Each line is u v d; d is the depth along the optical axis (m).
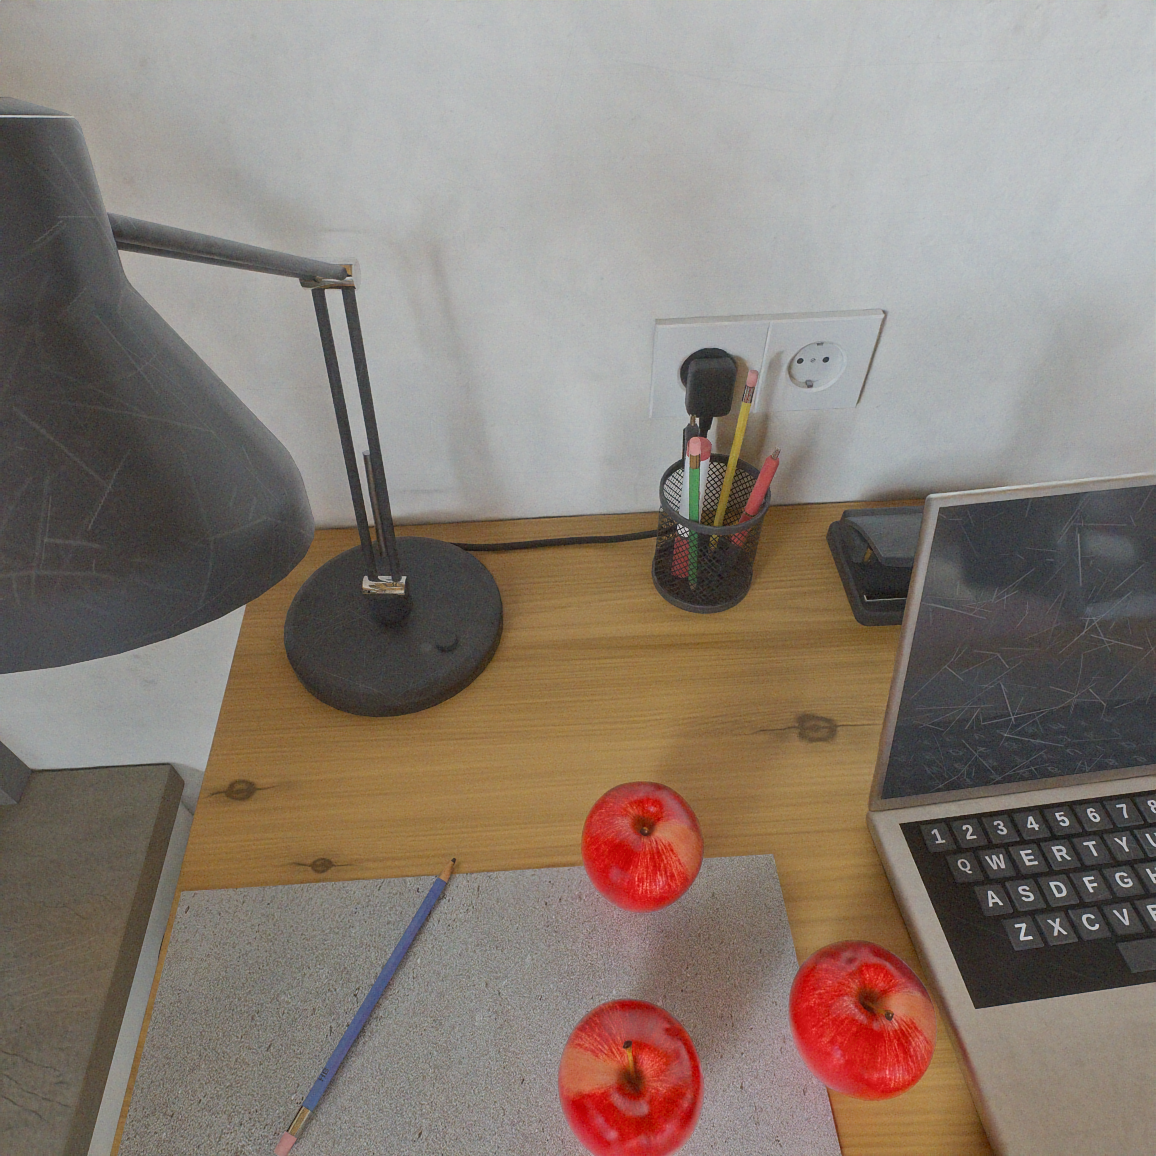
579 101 0.485
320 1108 0.447
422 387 0.629
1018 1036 0.451
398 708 0.599
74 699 0.912
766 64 0.476
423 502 0.719
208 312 0.572
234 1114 0.445
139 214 0.519
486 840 0.544
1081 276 0.591
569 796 0.563
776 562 0.698
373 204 0.523
